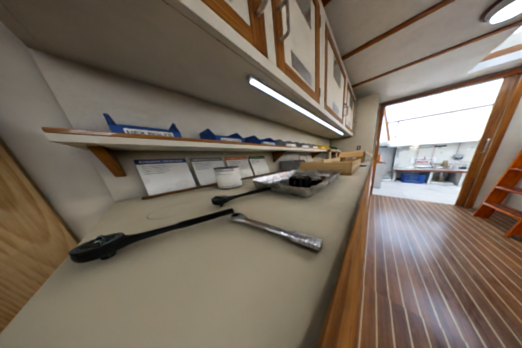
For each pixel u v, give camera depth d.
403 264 0.767
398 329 0.488
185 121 0.414
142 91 0.333
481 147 1.292
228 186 0.388
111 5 0.170
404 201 1.729
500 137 1.196
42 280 0.253
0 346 0.064
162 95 0.364
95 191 0.298
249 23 0.259
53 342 0.065
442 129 2.546
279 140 0.683
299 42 0.410
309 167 0.641
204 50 0.246
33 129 0.237
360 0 0.541
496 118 1.195
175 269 0.105
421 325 0.495
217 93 0.406
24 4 0.164
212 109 0.477
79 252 0.105
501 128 1.180
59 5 0.167
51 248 0.256
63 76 0.249
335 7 0.562
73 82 0.258
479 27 0.690
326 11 0.575
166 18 0.189
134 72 0.295
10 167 0.219
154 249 0.132
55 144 0.255
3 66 0.213
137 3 0.169
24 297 0.241
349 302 0.064
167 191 0.371
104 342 0.064
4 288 0.226
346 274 0.079
